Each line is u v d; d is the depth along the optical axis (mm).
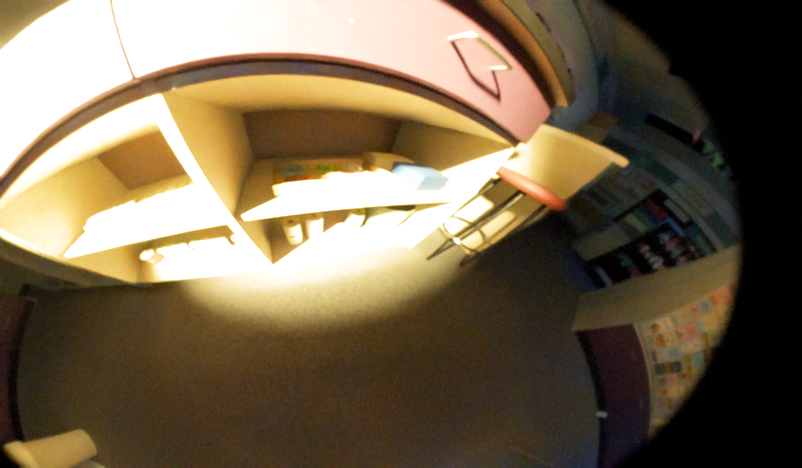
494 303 480
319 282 596
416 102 127
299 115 404
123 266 374
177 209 285
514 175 236
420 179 336
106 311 336
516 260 678
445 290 559
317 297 548
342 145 571
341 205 311
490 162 254
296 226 498
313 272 629
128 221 256
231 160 272
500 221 496
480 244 630
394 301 535
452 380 261
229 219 255
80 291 345
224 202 226
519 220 402
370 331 449
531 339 285
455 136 308
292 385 296
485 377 231
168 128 86
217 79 59
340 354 387
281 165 428
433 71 58
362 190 355
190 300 486
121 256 375
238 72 59
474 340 369
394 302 532
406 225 727
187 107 94
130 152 292
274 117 392
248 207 289
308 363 361
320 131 488
